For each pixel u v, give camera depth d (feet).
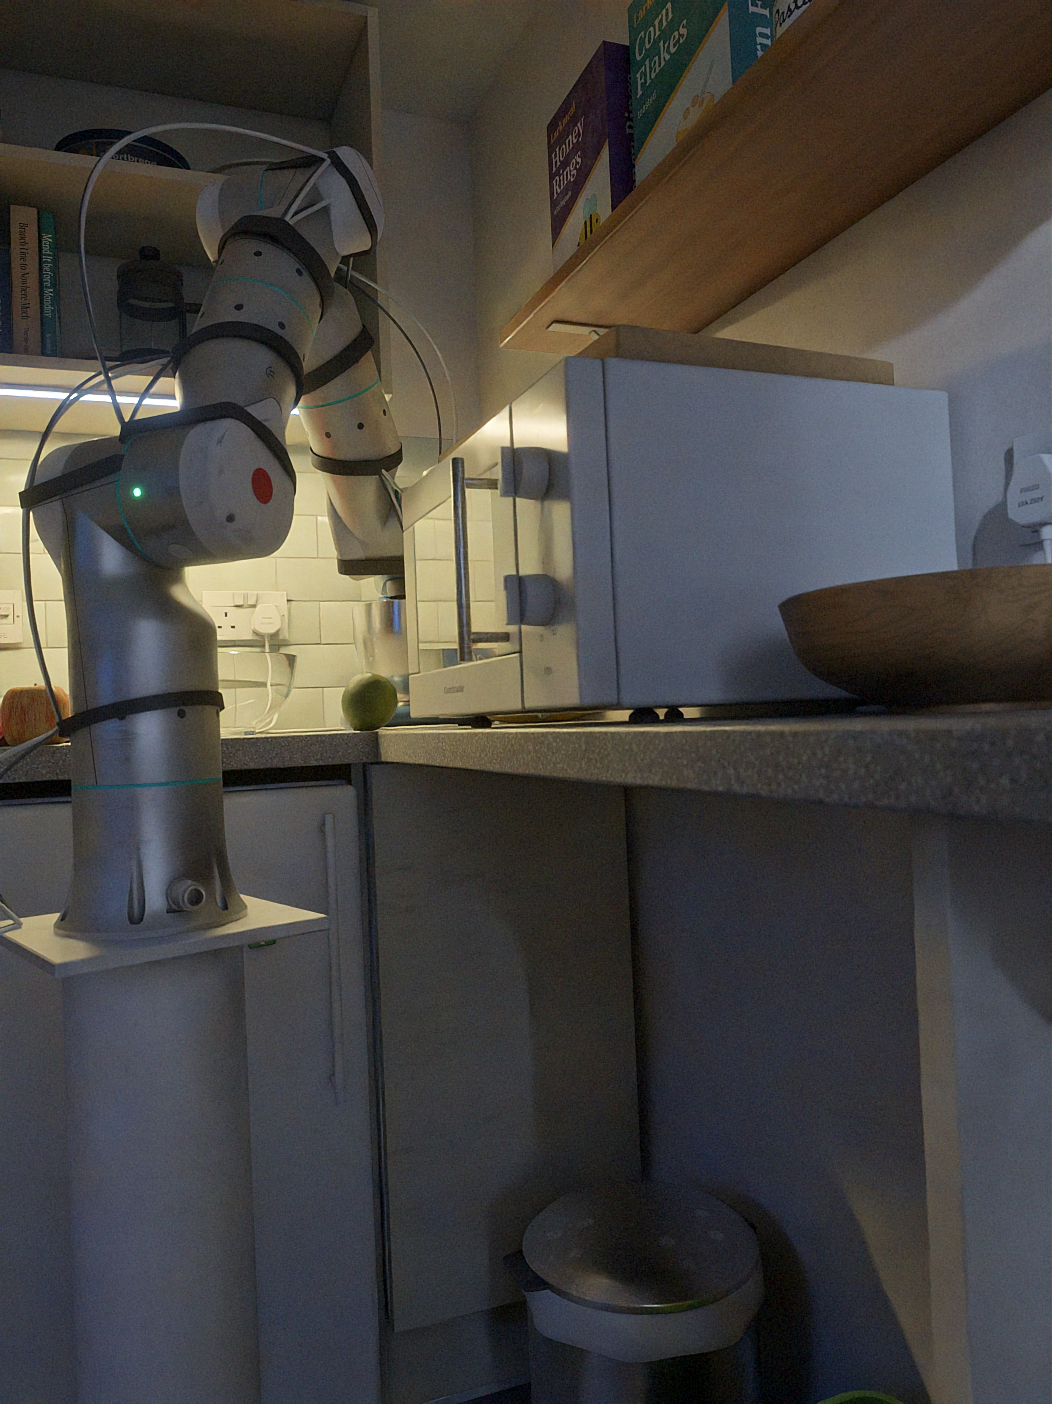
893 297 3.082
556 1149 4.497
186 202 5.141
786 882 3.673
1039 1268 1.456
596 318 3.899
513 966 4.458
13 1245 3.598
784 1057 3.715
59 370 4.672
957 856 1.429
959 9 2.227
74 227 5.341
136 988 2.681
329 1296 3.988
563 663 2.476
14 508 5.530
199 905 2.692
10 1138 3.608
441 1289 4.285
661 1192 3.709
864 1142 3.321
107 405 5.199
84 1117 2.704
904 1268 3.162
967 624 1.811
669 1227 3.452
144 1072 2.678
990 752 1.219
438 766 3.344
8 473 5.526
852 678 2.048
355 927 4.083
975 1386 1.406
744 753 1.701
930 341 2.949
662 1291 3.199
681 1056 4.409
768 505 2.598
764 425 2.604
